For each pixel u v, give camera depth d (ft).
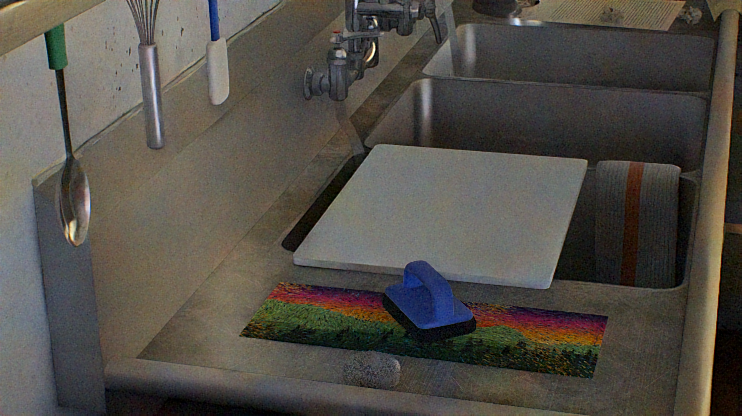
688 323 5.628
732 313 11.057
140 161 5.656
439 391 5.337
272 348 5.688
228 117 6.435
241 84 6.702
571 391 5.323
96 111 5.582
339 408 5.102
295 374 5.479
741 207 10.699
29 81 5.023
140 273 5.600
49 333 5.354
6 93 4.870
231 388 5.205
